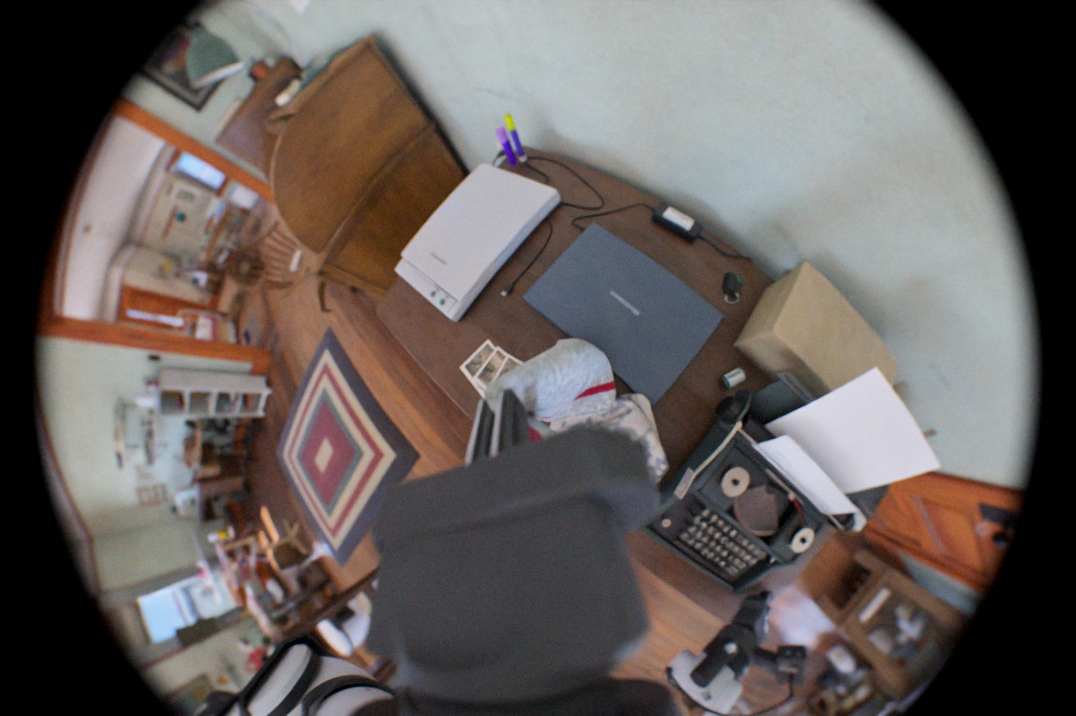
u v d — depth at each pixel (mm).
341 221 677
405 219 899
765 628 229
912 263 126
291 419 1747
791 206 255
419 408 1379
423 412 1370
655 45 172
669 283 408
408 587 52
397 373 1443
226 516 1509
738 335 388
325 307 1642
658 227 441
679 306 401
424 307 551
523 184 467
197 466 1218
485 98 464
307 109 331
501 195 477
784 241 319
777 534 271
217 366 1417
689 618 893
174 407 1002
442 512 69
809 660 555
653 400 398
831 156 143
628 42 187
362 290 1615
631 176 478
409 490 82
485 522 63
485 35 261
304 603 1384
